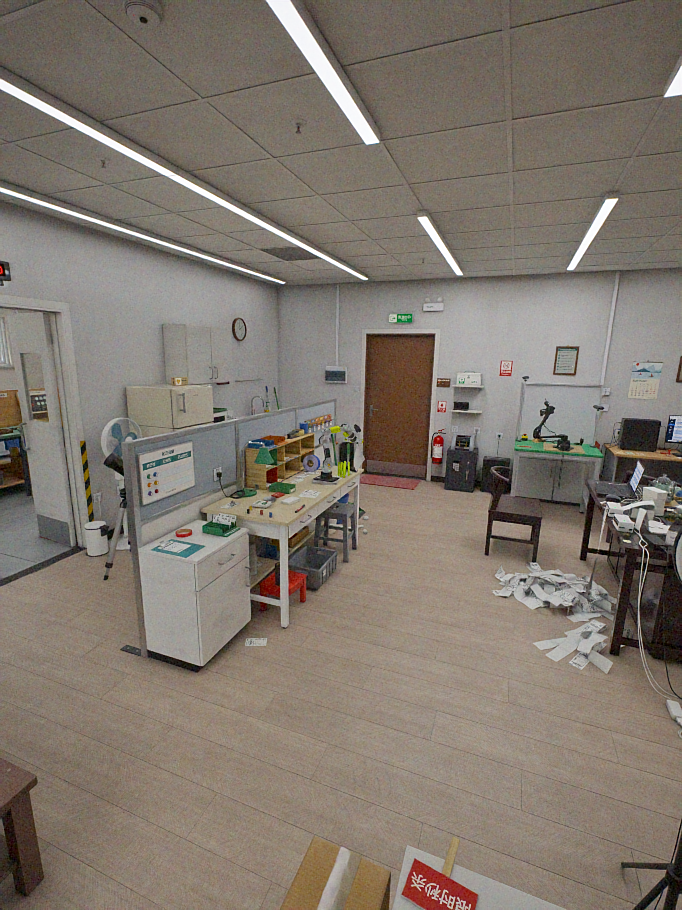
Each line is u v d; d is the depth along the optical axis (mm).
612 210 3153
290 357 6982
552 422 5249
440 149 2278
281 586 2885
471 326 5933
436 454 6284
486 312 5832
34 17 1426
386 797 1831
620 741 2120
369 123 1957
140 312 4414
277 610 3162
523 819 1752
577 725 2209
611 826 1732
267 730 2148
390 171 2557
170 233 3952
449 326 6033
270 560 3486
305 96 1834
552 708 2314
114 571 3686
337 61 1599
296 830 1697
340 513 3862
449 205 3108
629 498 3422
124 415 4354
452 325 6017
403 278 5991
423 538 4469
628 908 1473
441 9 1365
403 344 6396
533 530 4383
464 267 5203
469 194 2894
